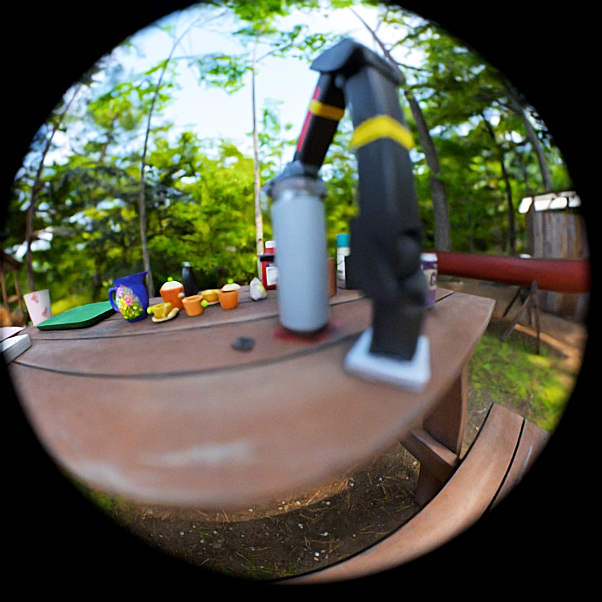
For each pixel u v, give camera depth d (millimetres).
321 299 228
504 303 1489
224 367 178
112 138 5147
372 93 81
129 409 84
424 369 114
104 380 105
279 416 110
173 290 379
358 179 140
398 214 111
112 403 81
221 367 176
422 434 259
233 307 409
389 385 127
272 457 73
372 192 129
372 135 104
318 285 222
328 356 191
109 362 141
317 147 223
